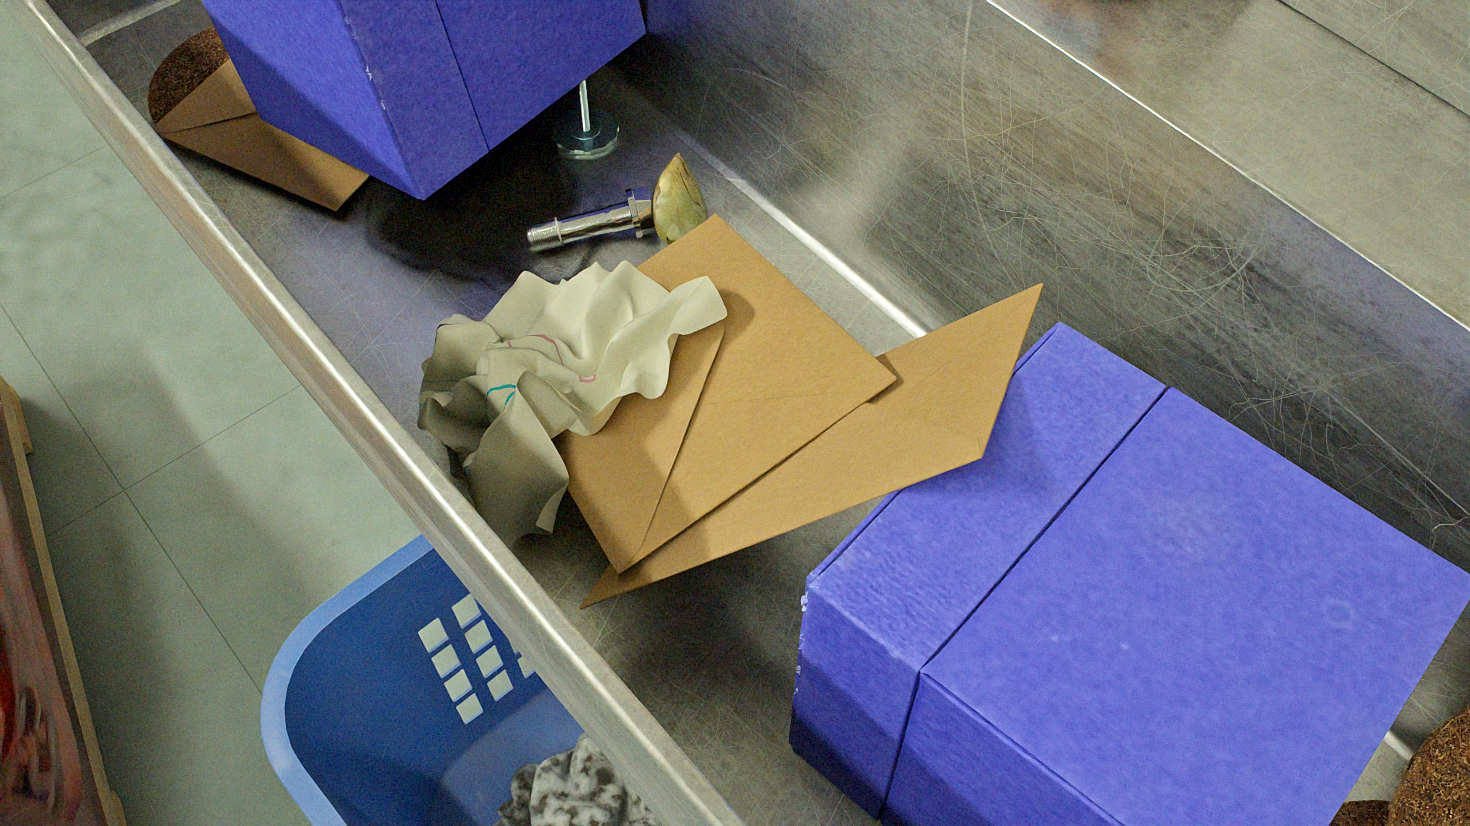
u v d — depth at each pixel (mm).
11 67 1782
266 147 741
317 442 1433
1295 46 525
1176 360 554
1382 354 474
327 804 934
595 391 590
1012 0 539
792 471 516
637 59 765
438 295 690
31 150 1689
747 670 571
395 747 1139
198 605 1320
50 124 1717
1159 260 535
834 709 487
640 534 528
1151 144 511
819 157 677
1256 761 400
